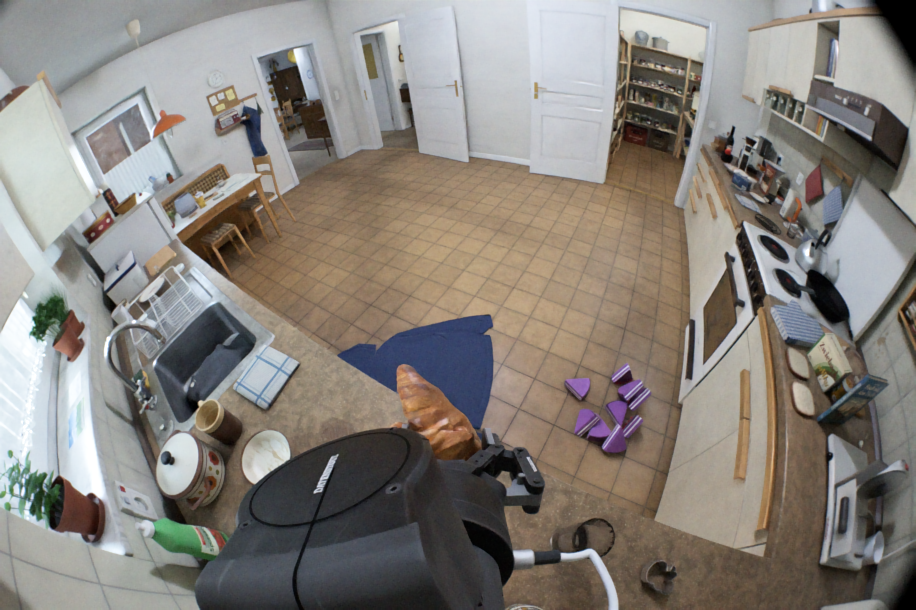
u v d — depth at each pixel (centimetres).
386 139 504.0
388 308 208.2
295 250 279.1
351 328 200.5
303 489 6.7
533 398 151.6
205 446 53.4
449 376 166.2
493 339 180.0
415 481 6.1
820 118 39.8
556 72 229.3
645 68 317.2
